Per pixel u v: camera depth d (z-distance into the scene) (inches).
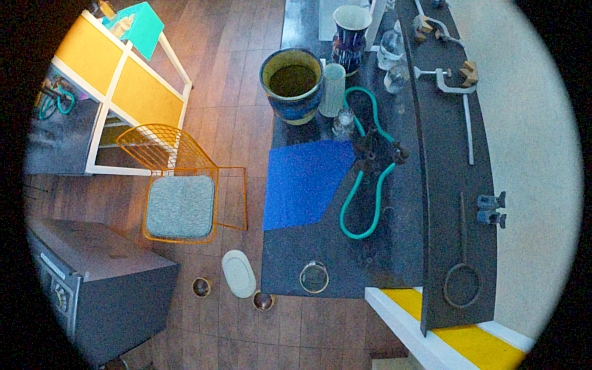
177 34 78.74
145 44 45.84
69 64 27.53
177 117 64.86
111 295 35.43
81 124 35.83
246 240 60.97
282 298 57.35
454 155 16.30
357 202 29.46
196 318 57.39
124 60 40.63
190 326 56.99
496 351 9.75
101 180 68.08
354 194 29.69
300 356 53.88
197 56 75.06
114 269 38.68
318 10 36.59
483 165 15.98
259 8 78.10
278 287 27.98
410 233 28.20
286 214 29.70
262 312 56.89
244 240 61.00
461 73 17.27
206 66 73.66
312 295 27.54
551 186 17.44
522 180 21.95
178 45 77.26
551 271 16.21
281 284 28.03
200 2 82.12
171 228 43.76
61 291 27.76
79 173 33.73
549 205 17.62
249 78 71.16
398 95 32.13
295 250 28.77
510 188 24.07
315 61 23.32
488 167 15.92
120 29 39.54
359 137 31.19
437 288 14.51
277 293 27.86
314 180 30.31
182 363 54.73
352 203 29.48
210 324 56.88
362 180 29.98
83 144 34.76
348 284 27.50
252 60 72.64
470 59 30.89
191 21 79.71
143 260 50.37
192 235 43.19
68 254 33.78
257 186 63.74
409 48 17.02
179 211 44.78
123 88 42.29
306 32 35.58
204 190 44.56
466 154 16.25
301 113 25.32
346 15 25.23
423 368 40.00
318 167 30.66
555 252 16.11
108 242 50.72
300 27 35.91
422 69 17.97
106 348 33.94
